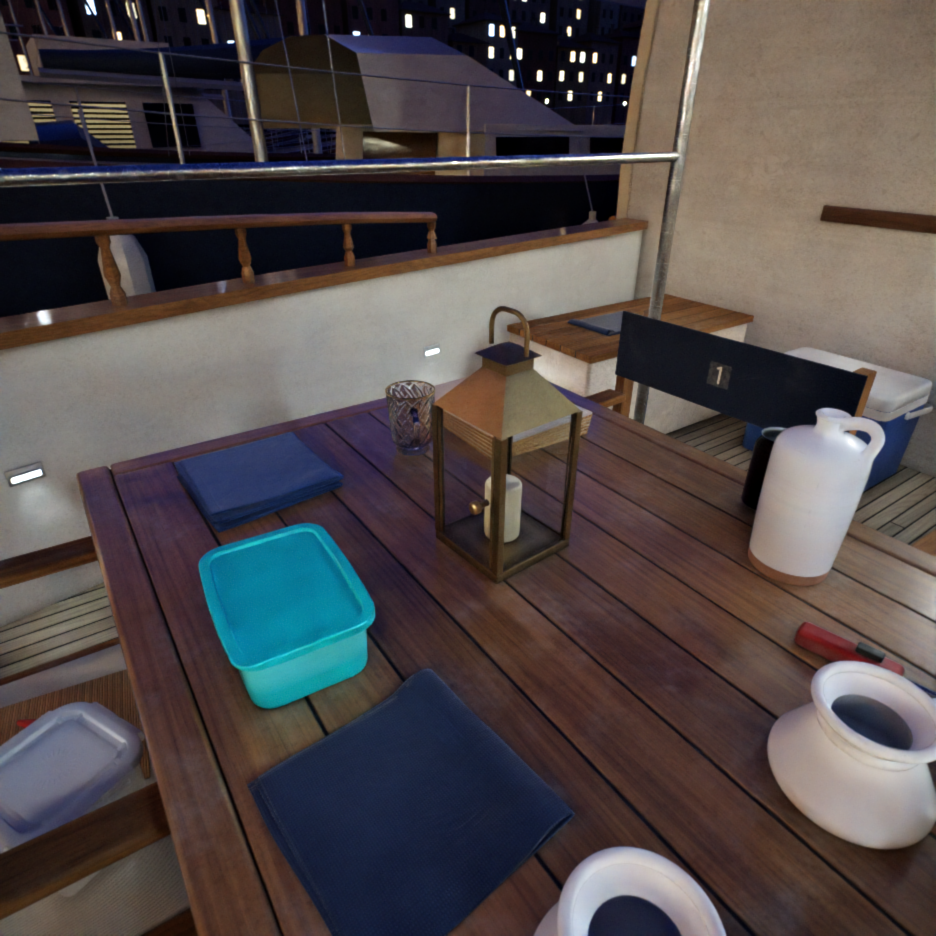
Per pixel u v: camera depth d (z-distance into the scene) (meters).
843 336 2.646
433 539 0.845
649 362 1.441
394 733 0.570
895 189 2.346
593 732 0.577
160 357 1.804
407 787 0.524
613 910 0.439
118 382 1.743
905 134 2.273
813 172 2.565
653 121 3.110
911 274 2.379
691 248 3.131
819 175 2.549
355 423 1.173
